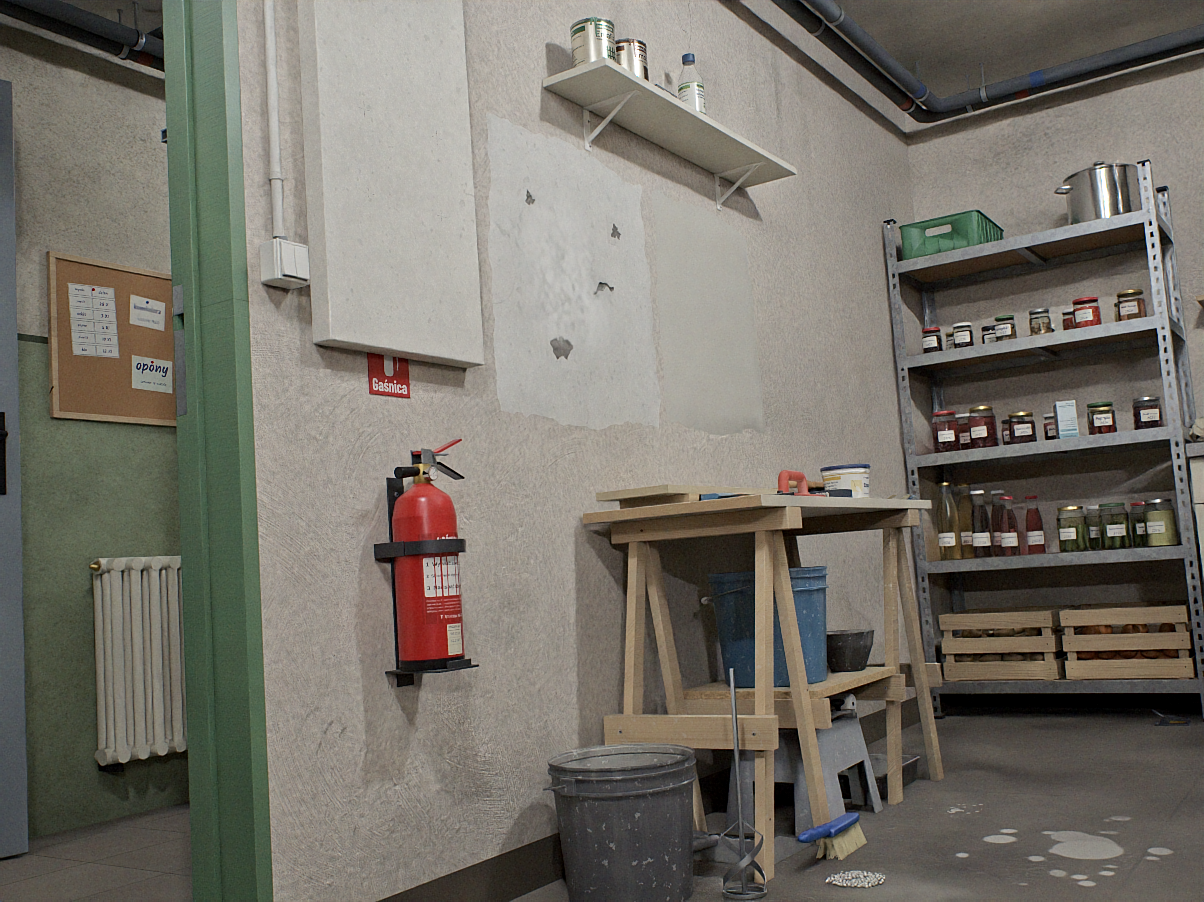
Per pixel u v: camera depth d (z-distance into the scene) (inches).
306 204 76.58
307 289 75.80
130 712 128.14
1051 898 76.88
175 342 73.62
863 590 148.48
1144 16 156.96
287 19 77.04
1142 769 116.89
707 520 95.29
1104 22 157.94
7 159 119.62
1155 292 148.02
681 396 114.71
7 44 129.98
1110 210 153.98
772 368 133.43
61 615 127.62
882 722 148.66
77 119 136.17
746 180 129.48
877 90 175.57
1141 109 165.58
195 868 70.39
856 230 161.24
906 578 117.53
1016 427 158.64
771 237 137.35
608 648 99.66
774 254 137.51
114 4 134.79
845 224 157.99
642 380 108.92
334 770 73.08
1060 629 166.24
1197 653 143.59
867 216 165.58
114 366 136.00
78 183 135.34
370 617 77.12
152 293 141.41
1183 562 160.09
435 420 84.66
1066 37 161.83
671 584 109.48
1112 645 149.93
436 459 84.27
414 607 76.09
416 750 79.24
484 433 89.13
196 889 70.26
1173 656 147.39
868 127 170.27
